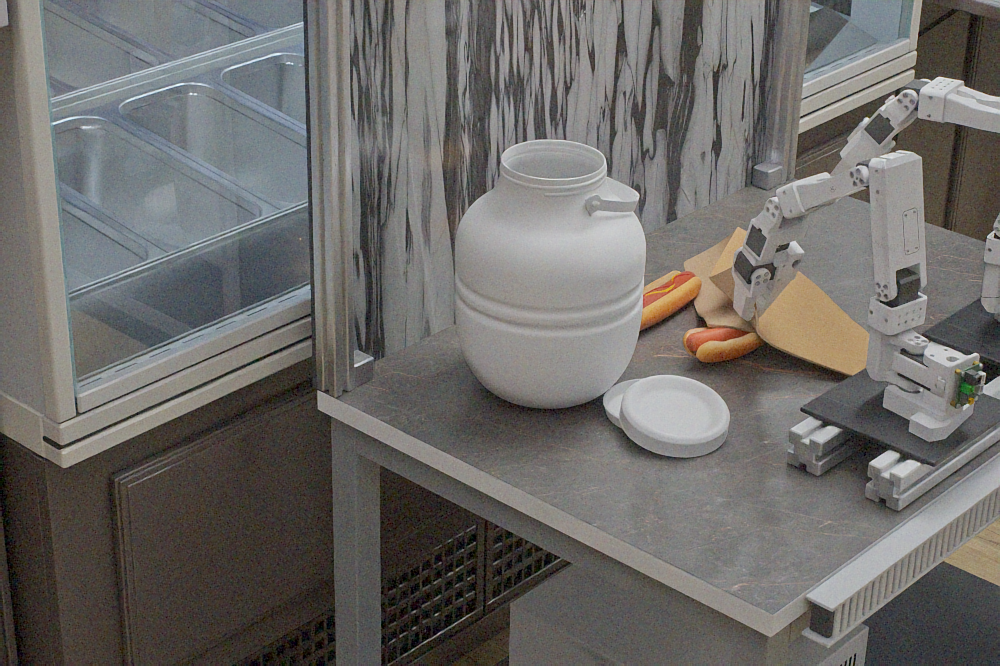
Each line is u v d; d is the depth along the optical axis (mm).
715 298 2359
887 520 1957
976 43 3565
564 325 2040
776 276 2178
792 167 2699
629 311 2086
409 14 2083
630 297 2076
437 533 2567
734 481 2015
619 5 2346
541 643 2399
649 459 2050
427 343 2266
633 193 2120
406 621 2780
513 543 2914
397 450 2122
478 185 2259
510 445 2069
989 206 3813
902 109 2172
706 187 2612
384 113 2104
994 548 3194
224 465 2202
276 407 2241
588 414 2130
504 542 2895
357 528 2220
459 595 2868
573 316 2038
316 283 2105
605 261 2029
